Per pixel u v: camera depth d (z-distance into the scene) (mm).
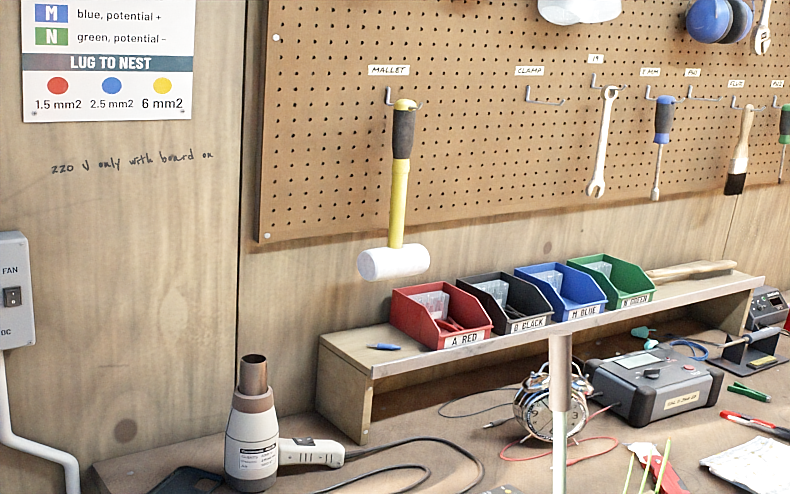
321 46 1182
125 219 1133
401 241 1308
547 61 1431
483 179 1446
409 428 1400
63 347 1148
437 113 1339
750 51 1740
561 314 1495
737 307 1875
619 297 1562
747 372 1685
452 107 1352
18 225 1056
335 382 1366
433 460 1309
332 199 1286
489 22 1332
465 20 1305
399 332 1419
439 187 1397
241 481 1177
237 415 1150
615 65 1527
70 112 1039
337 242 1346
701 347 1796
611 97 1485
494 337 1425
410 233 1424
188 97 1118
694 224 1882
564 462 1027
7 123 1005
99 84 1047
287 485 1216
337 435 1362
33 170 1042
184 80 1107
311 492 1194
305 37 1163
